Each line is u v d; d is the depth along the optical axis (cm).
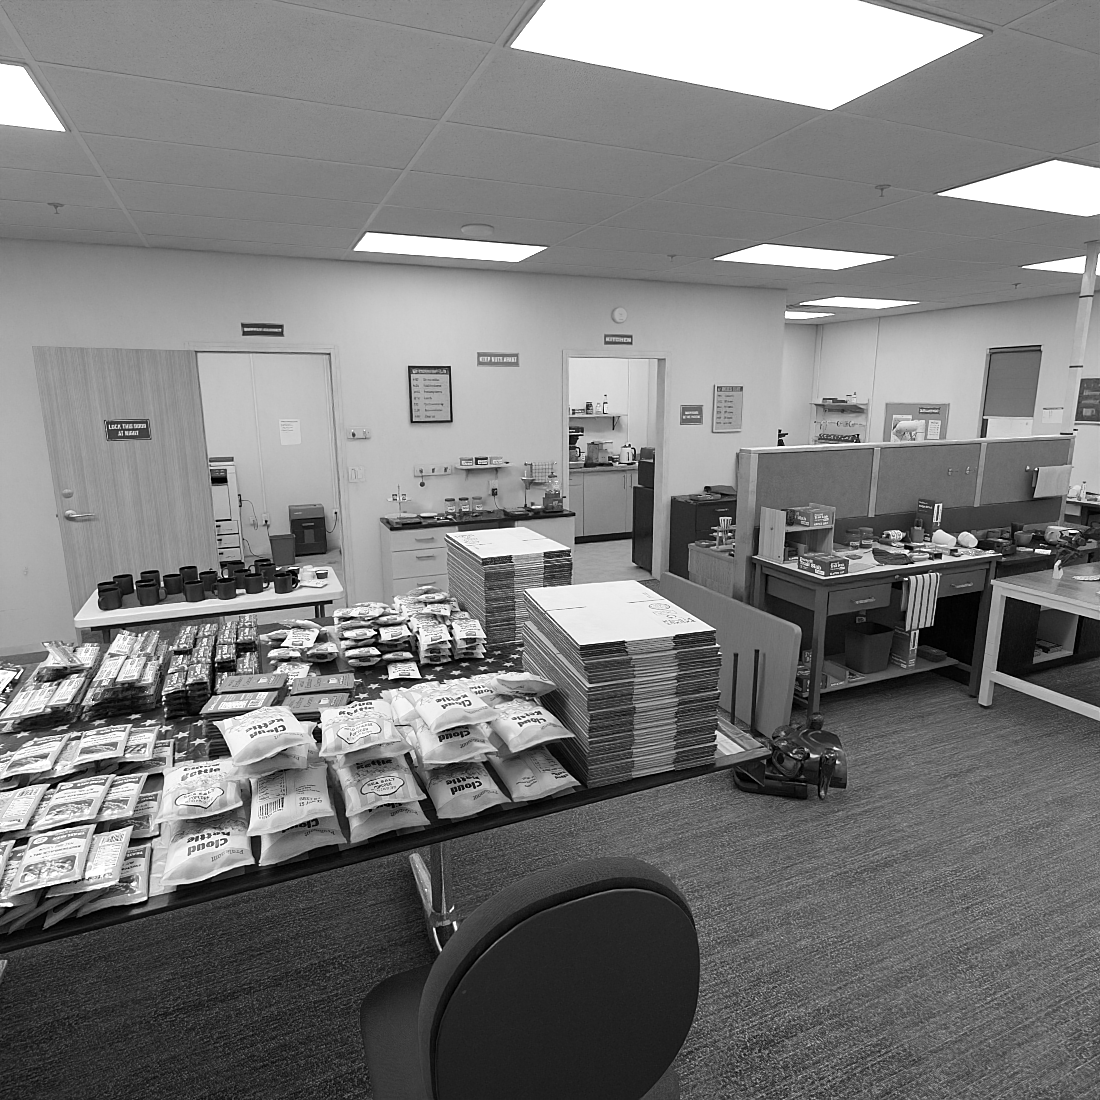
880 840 281.4
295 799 130.4
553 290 577.9
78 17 182.0
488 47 199.0
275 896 251.8
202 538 501.3
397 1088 114.2
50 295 448.0
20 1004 207.6
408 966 220.7
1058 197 352.6
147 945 229.7
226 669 203.3
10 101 231.2
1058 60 208.7
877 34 191.0
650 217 392.2
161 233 424.3
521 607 238.3
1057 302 716.6
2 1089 182.2
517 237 440.4
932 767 335.9
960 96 233.8
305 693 179.7
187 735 176.6
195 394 483.5
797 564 370.6
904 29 188.4
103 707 187.6
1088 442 701.6
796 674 352.6
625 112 245.5
